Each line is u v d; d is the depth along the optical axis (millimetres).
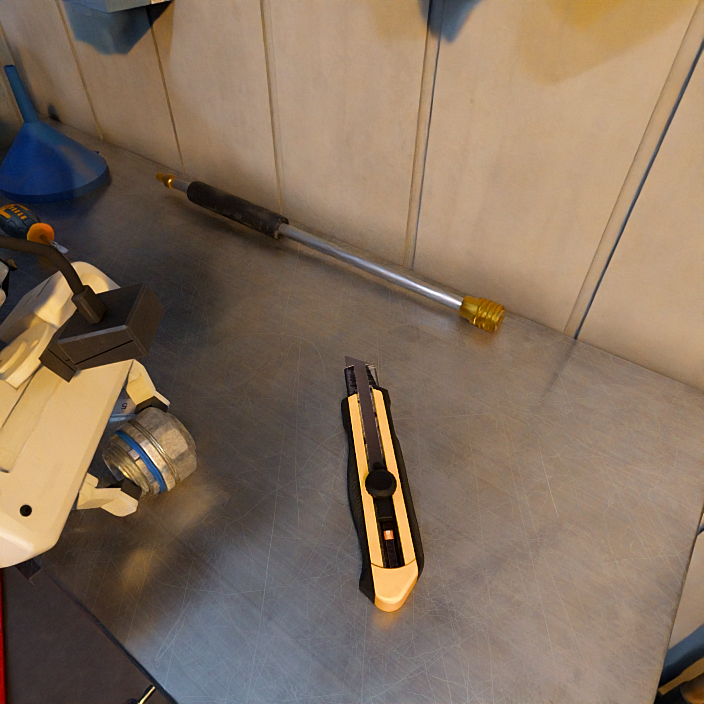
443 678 304
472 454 415
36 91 876
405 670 307
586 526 373
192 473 399
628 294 464
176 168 763
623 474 405
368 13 461
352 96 518
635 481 401
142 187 721
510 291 536
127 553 354
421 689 300
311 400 452
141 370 395
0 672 1062
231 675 304
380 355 494
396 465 386
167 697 296
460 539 364
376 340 508
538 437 428
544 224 473
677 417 446
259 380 468
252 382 466
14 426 286
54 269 582
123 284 565
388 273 558
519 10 392
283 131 598
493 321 502
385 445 399
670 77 364
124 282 567
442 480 398
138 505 379
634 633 324
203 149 702
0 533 257
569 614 331
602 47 374
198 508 378
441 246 556
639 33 357
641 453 419
